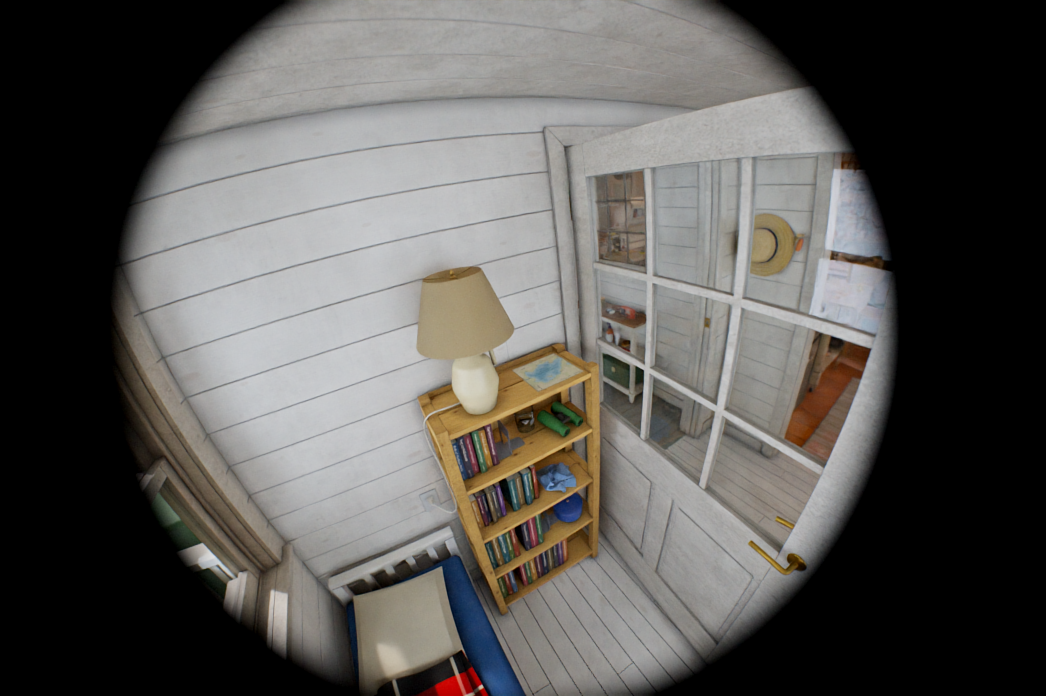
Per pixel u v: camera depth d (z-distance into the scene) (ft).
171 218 2.188
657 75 2.829
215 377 2.699
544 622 4.449
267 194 2.510
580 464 4.730
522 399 3.464
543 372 3.906
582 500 5.174
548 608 4.649
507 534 4.146
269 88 1.781
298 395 3.130
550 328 4.374
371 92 2.360
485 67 2.298
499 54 2.092
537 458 3.753
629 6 1.537
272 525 3.348
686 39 1.986
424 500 4.248
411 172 3.023
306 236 2.767
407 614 3.358
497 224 3.597
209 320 2.555
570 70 2.578
